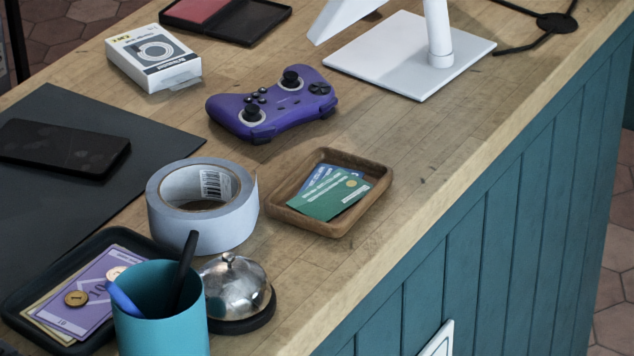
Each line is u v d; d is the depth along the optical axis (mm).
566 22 1617
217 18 1628
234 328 1136
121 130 1423
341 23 1449
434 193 1319
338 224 1248
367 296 1283
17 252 1244
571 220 1863
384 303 1346
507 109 1451
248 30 1610
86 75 1532
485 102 1464
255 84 1506
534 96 1483
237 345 1133
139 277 1081
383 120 1436
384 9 1658
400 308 1390
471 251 1528
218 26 1621
